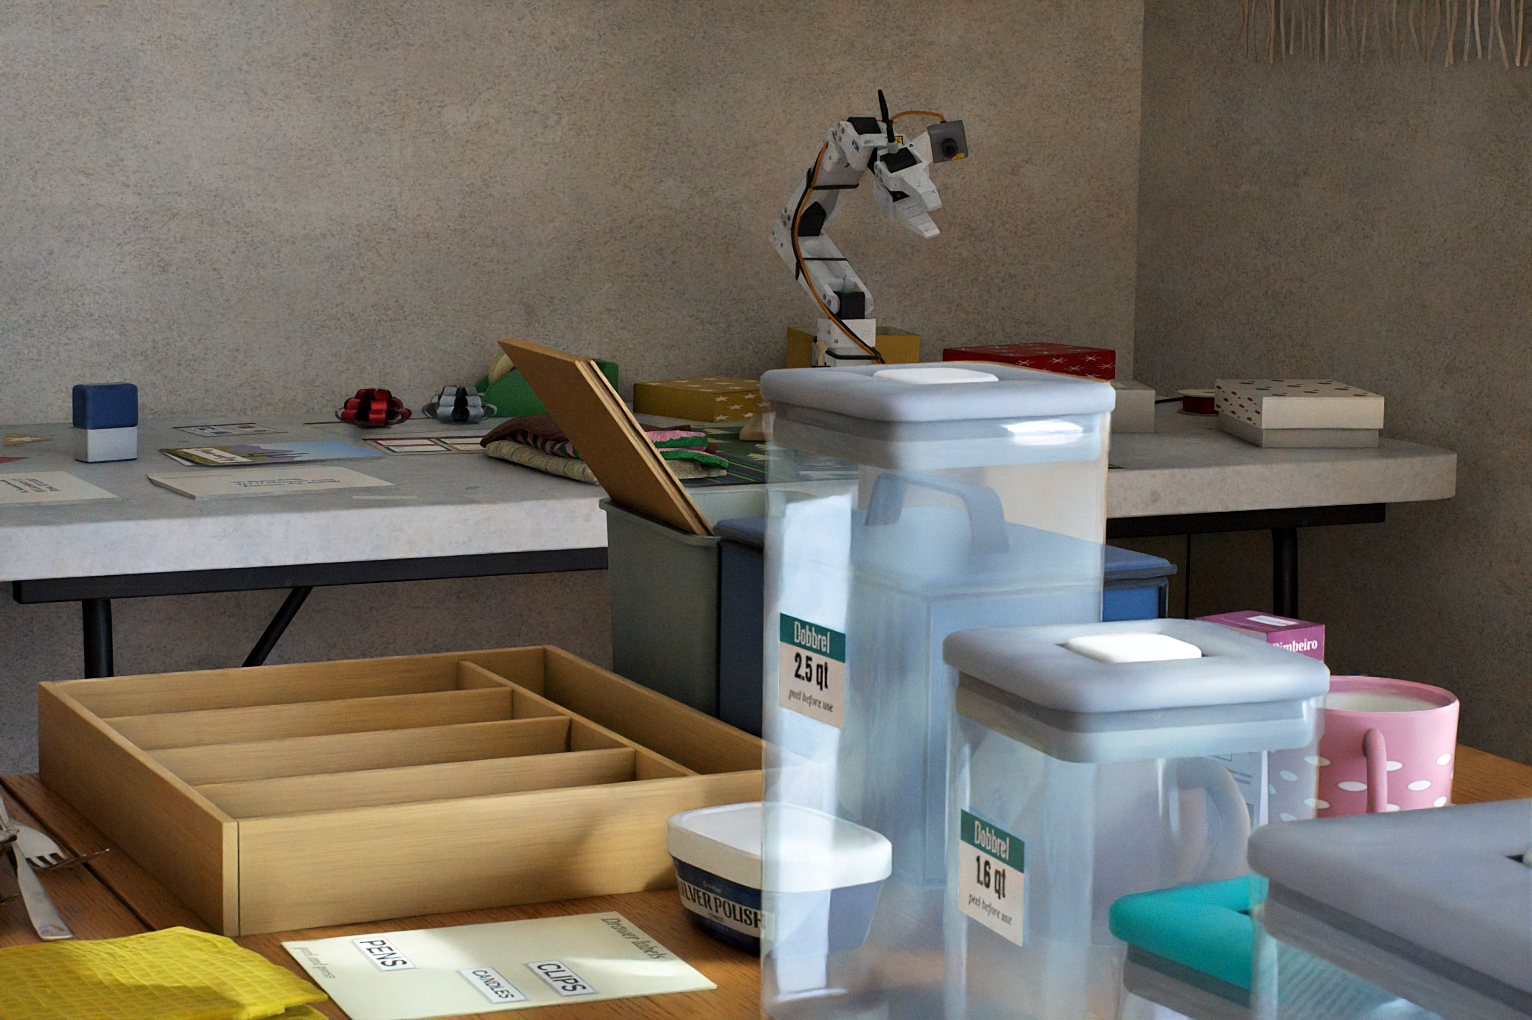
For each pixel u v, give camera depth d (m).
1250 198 3.610
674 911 1.402
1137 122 3.809
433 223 3.446
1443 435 3.312
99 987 1.236
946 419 1.138
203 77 3.317
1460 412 3.285
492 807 1.397
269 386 3.391
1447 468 3.180
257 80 3.342
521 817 1.403
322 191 3.388
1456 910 0.774
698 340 3.599
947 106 3.697
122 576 2.672
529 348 1.661
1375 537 3.426
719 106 3.573
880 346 3.466
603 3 3.497
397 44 3.403
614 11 3.504
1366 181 3.411
